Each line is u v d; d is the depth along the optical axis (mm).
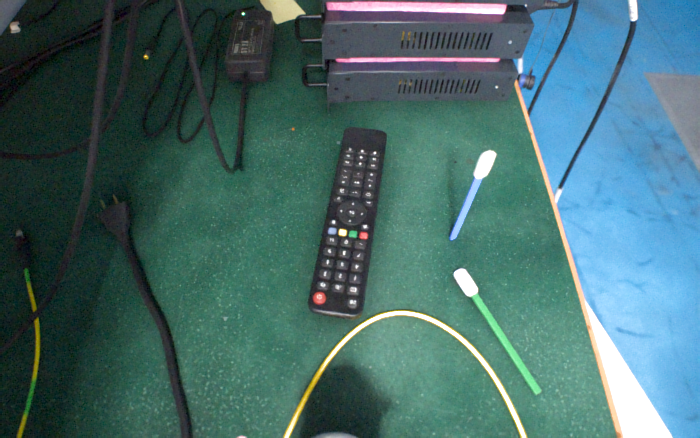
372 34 466
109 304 393
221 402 351
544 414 351
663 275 1215
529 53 1753
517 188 478
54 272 409
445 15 465
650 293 1183
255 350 375
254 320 389
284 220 447
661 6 1999
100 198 457
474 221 453
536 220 455
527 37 475
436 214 456
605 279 1204
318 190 469
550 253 434
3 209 446
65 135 505
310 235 439
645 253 1253
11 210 446
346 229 418
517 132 524
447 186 476
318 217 450
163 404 348
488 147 509
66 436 333
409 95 541
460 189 475
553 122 1538
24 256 410
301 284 410
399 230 444
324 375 365
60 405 345
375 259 426
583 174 1410
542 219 456
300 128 518
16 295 395
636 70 1720
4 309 387
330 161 491
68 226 437
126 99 539
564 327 392
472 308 401
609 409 354
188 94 542
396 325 390
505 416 350
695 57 1787
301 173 481
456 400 356
